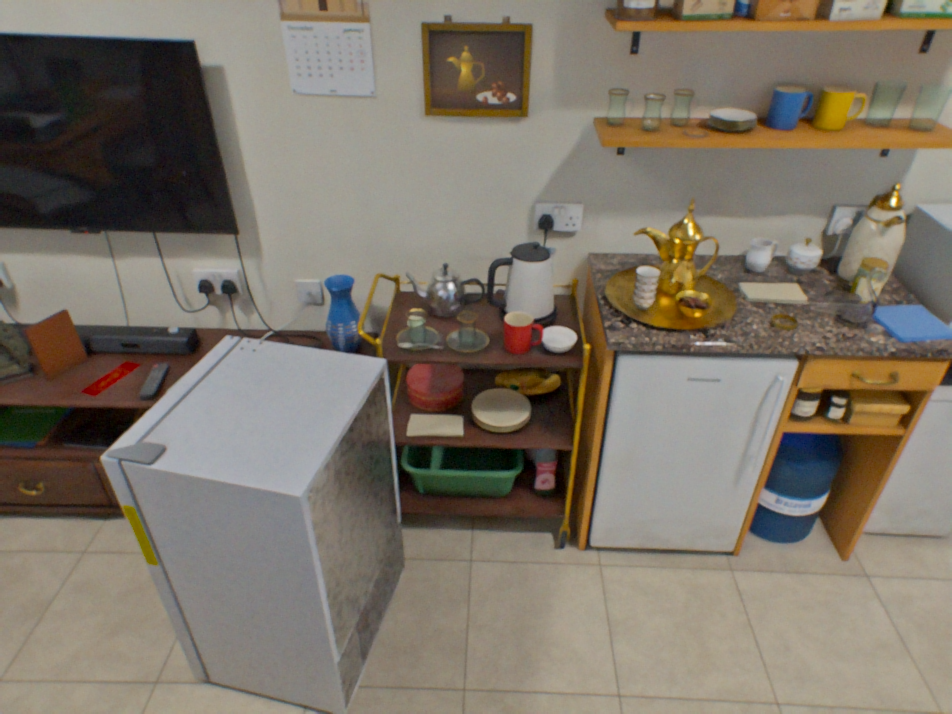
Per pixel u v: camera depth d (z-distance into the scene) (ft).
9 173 6.616
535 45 5.974
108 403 6.637
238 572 4.970
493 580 7.060
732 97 6.181
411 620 6.672
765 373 5.849
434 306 6.580
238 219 7.030
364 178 6.726
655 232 5.992
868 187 6.634
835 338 5.701
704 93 6.167
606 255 6.975
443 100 6.229
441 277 6.474
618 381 5.954
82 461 7.181
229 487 4.409
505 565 7.217
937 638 6.606
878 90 6.121
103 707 5.991
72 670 6.268
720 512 6.878
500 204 6.839
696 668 6.301
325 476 4.635
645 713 5.956
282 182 6.780
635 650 6.436
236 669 5.855
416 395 7.001
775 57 5.981
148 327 7.364
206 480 4.425
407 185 6.754
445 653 6.391
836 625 6.693
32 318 7.836
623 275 6.541
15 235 7.228
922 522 7.457
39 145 6.444
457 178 6.695
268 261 7.304
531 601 6.858
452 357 6.109
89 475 7.255
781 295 6.220
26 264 7.427
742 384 5.926
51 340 6.794
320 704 5.848
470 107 6.257
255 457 4.572
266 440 4.713
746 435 6.267
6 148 6.474
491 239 7.067
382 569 6.279
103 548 7.391
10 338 6.740
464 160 6.588
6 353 6.831
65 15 5.979
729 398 6.021
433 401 6.966
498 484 7.229
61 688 6.133
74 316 7.802
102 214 6.829
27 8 5.961
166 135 6.342
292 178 6.752
